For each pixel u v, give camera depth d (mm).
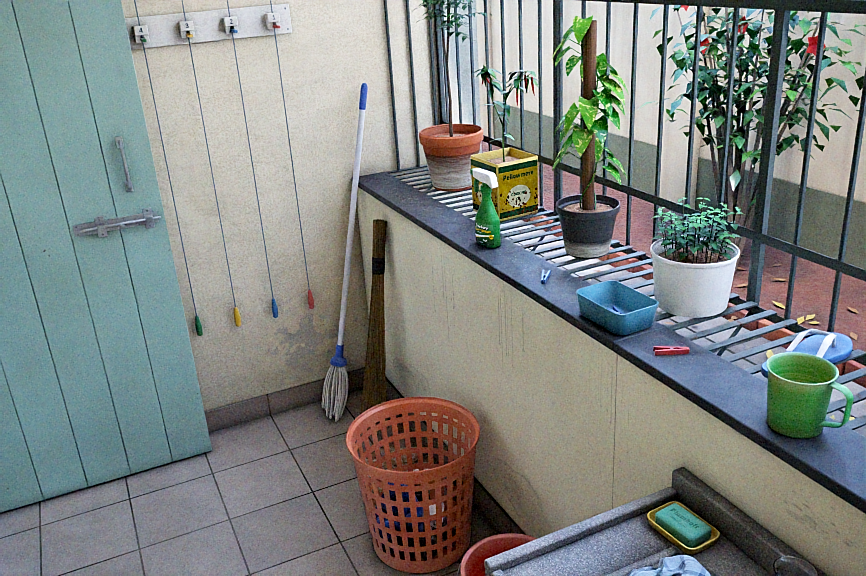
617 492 1894
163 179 2864
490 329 2335
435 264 2607
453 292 2523
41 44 2425
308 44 2927
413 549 2402
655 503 1603
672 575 1392
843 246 1638
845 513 1279
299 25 2891
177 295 2864
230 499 2851
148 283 2805
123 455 2977
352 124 3101
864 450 1338
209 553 2597
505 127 2793
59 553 2643
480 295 2346
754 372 1599
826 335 1634
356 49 3010
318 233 3190
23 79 2435
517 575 1465
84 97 2524
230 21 2741
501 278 2172
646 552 1499
